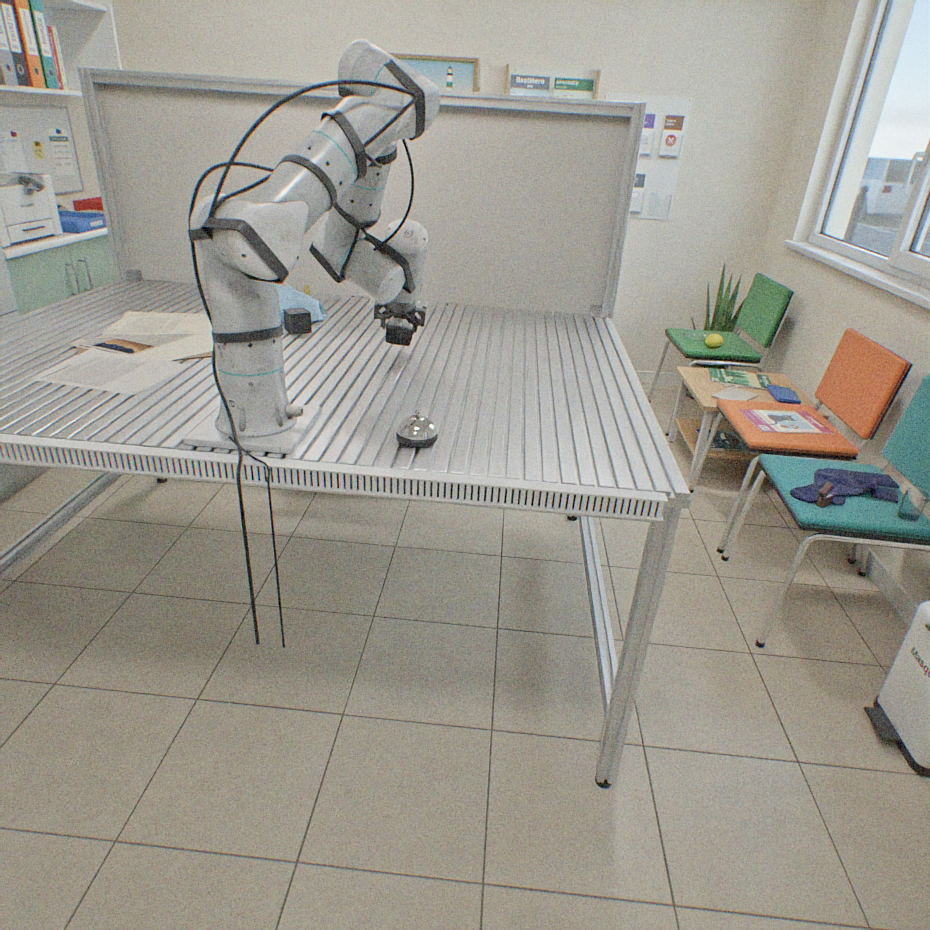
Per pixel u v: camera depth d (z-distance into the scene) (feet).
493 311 7.587
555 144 6.934
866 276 8.639
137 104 7.081
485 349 6.251
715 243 12.611
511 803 5.082
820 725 5.948
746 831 4.988
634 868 4.686
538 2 11.087
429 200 7.289
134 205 7.571
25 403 4.535
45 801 4.877
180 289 7.637
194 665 6.155
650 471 4.163
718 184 12.139
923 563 7.161
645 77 11.459
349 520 8.532
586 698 6.072
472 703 5.942
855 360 8.086
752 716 5.996
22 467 8.639
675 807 5.134
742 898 4.543
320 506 8.799
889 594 7.650
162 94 7.017
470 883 4.528
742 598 7.546
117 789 4.996
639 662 4.613
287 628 6.671
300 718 5.683
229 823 4.809
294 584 7.303
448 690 6.062
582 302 7.666
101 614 6.697
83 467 4.078
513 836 4.846
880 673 6.587
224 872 4.498
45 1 9.744
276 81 6.758
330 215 4.682
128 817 4.810
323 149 3.634
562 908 4.416
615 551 8.251
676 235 12.600
